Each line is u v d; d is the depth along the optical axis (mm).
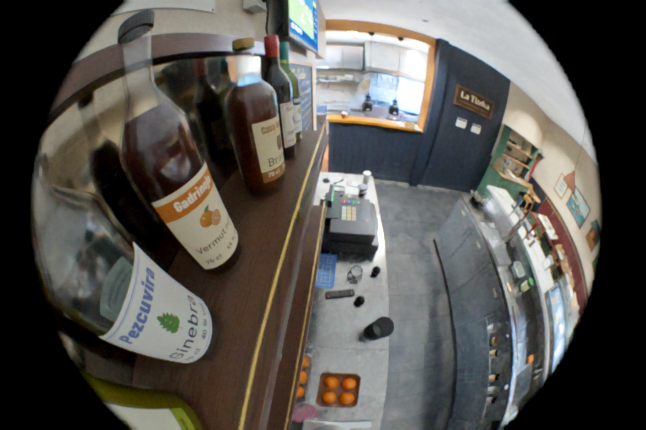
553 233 1067
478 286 1119
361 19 1353
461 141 2386
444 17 585
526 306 551
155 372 86
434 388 861
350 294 924
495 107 1641
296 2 334
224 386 104
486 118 1879
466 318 1139
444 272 1871
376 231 1136
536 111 1053
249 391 86
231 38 207
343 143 2948
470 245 1381
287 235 207
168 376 90
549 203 1410
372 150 2952
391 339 1391
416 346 1283
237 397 97
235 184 352
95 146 68
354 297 925
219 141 314
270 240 248
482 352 647
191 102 208
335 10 1125
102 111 61
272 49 244
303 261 621
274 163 282
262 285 199
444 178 3022
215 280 199
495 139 2062
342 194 1500
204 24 145
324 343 743
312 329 800
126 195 128
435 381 922
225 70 260
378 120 2679
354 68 3299
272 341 150
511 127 1716
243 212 290
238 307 176
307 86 1013
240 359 132
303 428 367
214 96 259
